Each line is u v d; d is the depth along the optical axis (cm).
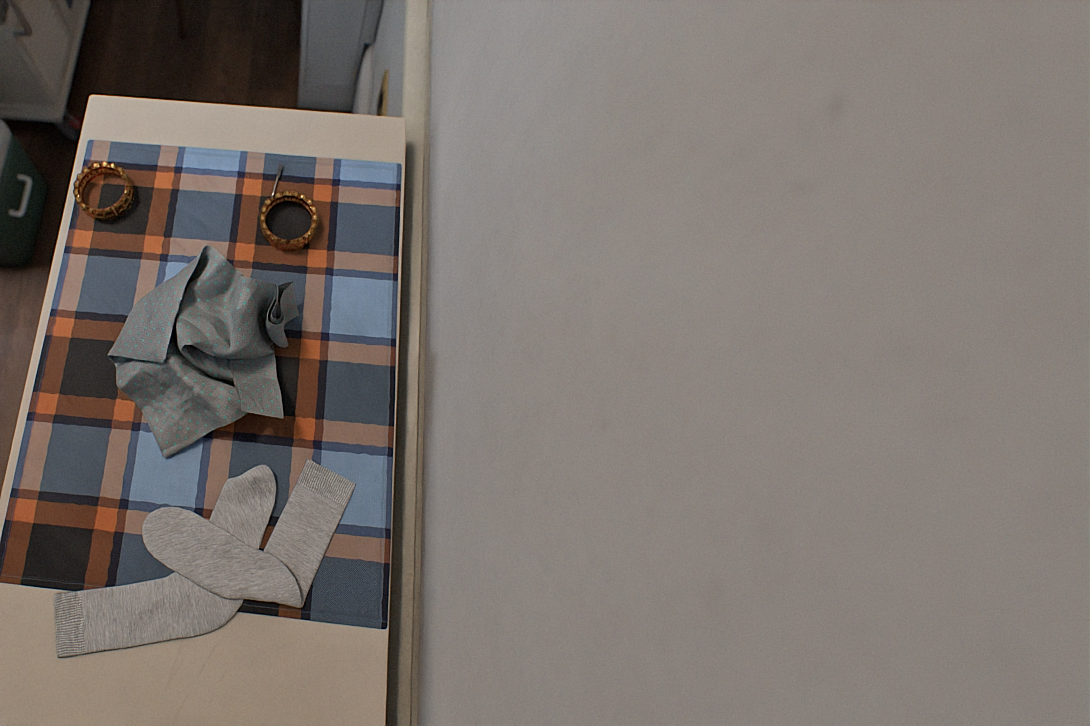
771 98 16.7
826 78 15.0
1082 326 9.7
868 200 13.5
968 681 10.8
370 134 61.5
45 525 50.4
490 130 42.7
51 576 49.2
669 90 21.5
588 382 25.5
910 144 12.7
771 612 15.2
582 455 25.5
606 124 25.9
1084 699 9.3
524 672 29.3
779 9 16.7
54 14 138.6
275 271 57.0
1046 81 10.4
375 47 136.3
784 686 14.6
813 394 14.5
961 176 11.7
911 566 11.9
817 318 14.6
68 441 52.5
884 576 12.5
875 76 13.6
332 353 54.5
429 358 55.4
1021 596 10.2
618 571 22.1
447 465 46.2
